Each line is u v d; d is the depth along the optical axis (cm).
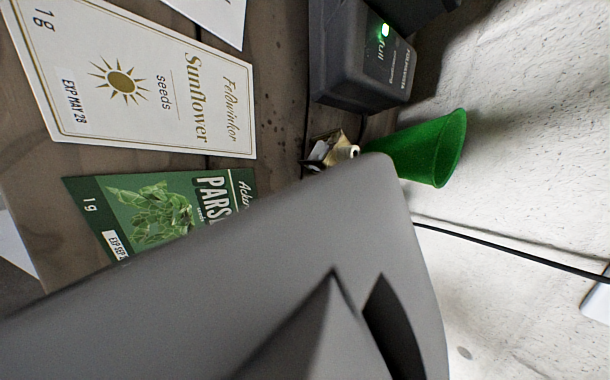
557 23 13.0
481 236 17.6
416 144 14.5
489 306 17.2
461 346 19.5
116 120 8.7
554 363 13.8
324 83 12.8
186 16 9.2
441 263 21.0
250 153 13.3
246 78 11.7
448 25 19.3
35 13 6.6
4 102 6.8
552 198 13.6
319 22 11.7
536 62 14.0
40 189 8.0
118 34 8.0
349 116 18.9
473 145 17.8
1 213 34.1
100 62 7.9
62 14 7.0
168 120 9.9
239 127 12.3
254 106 12.7
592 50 11.8
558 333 13.6
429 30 21.1
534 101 14.2
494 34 16.1
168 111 9.8
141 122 9.3
